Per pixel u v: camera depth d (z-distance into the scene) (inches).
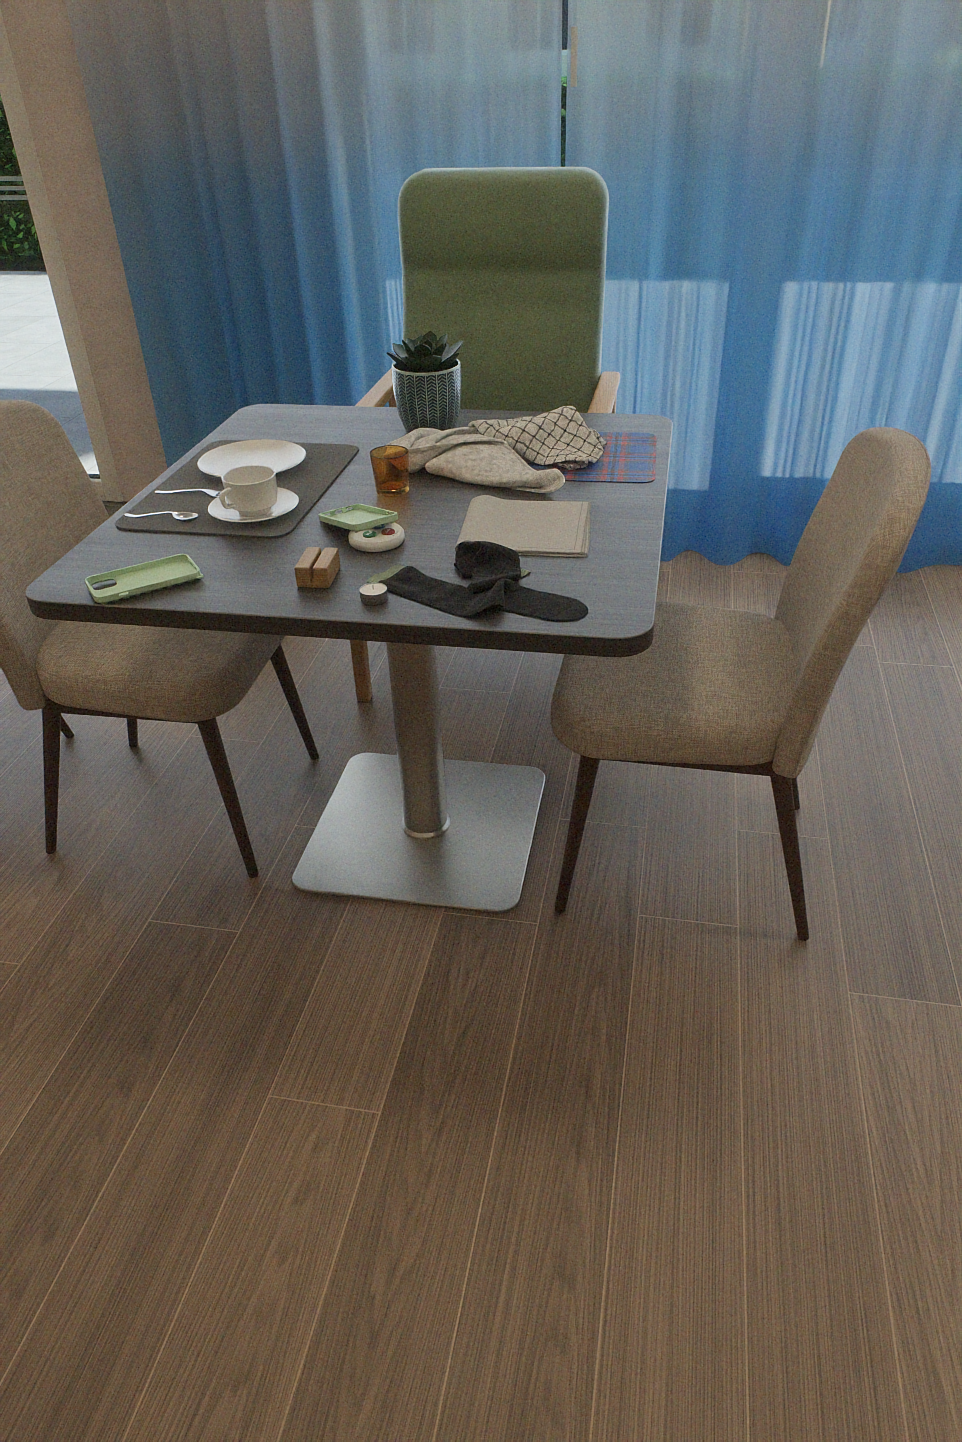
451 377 74.22
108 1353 51.63
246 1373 50.66
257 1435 48.43
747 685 67.20
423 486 68.53
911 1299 52.64
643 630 51.54
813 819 84.02
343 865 80.44
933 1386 49.32
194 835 84.65
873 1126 60.80
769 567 122.47
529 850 81.31
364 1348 51.45
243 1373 50.67
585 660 70.61
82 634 75.61
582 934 74.20
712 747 64.58
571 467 69.68
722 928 74.29
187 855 82.62
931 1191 57.38
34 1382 50.64
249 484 62.30
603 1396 49.35
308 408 83.35
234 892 78.90
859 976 70.24
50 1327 52.76
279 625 54.23
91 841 84.41
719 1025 67.18
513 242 93.98
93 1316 53.14
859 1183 57.89
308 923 75.93
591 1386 49.72
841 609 57.52
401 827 84.05
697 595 117.10
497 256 94.92
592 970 71.37
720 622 74.29
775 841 81.93
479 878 78.76
